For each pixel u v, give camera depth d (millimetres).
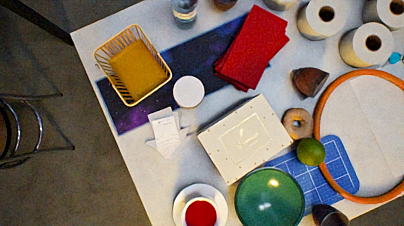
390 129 661
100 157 1430
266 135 570
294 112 638
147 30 669
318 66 667
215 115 661
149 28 669
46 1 1462
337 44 669
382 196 643
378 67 667
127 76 658
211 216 604
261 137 570
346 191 641
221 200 638
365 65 634
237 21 667
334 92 664
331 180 636
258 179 637
